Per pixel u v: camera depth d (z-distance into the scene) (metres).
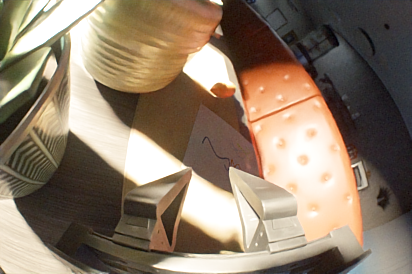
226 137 0.314
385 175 1.733
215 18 0.132
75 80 0.157
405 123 1.406
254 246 0.067
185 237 0.169
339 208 0.545
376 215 1.600
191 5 0.101
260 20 1.488
